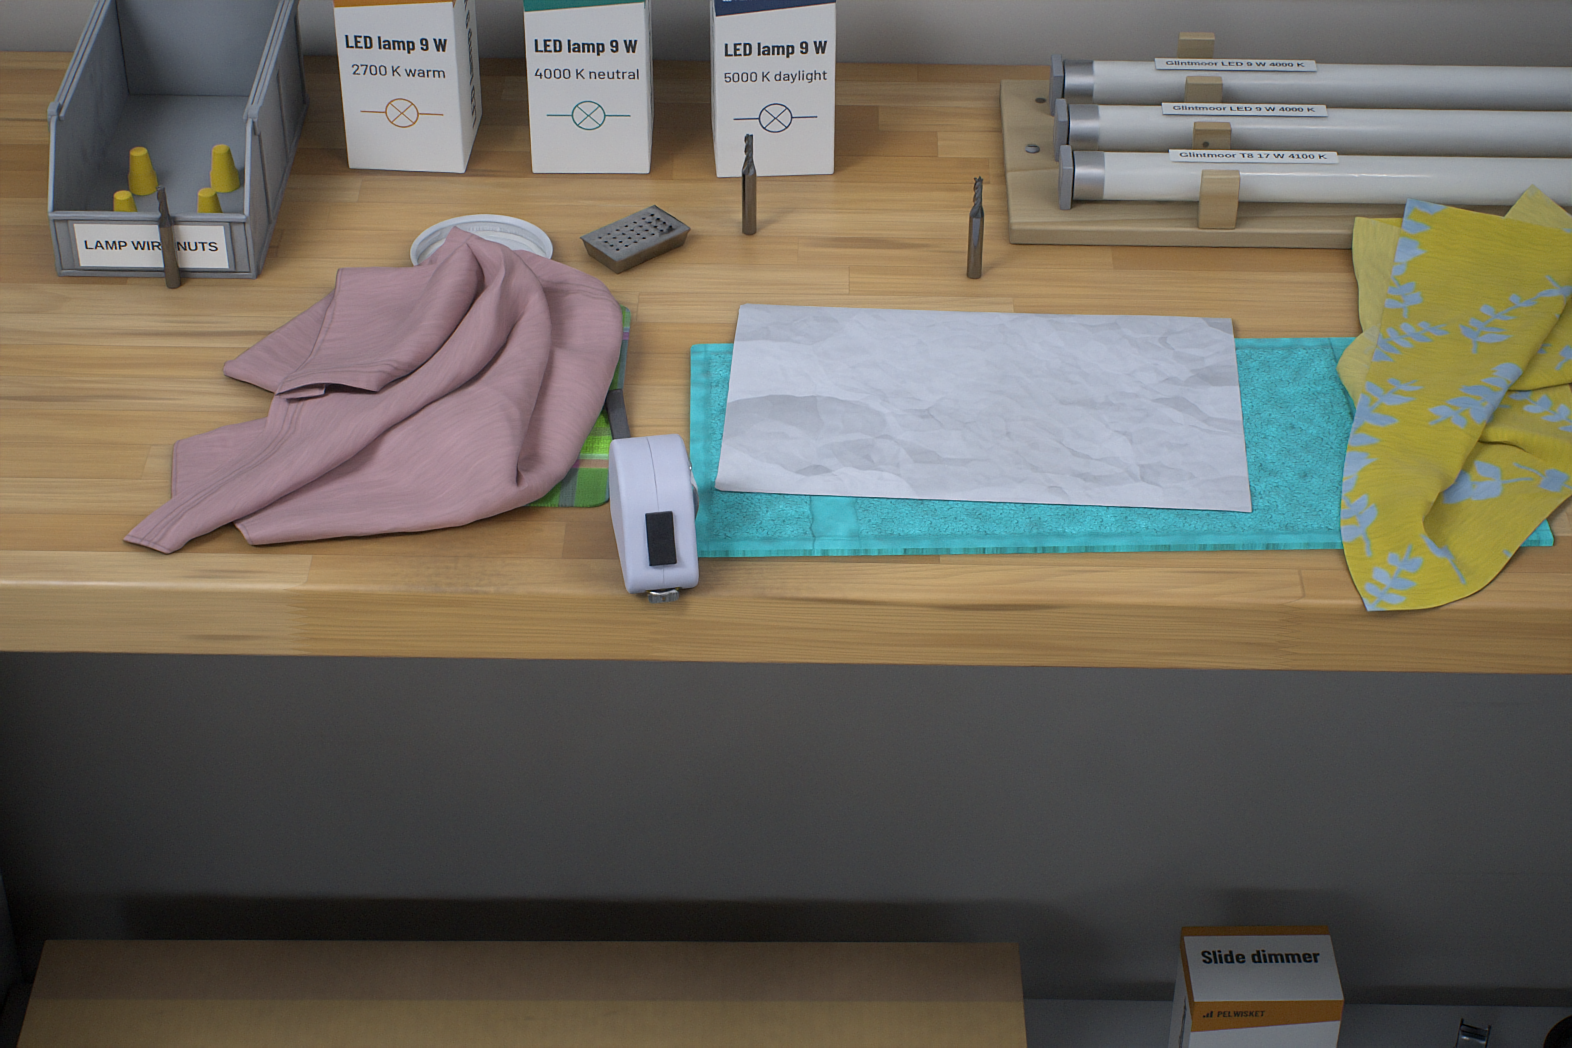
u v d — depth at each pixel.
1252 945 2.082
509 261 1.536
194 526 1.438
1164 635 1.431
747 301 1.611
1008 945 2.094
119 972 2.067
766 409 1.525
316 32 1.810
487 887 2.232
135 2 1.733
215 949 2.085
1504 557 1.439
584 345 1.543
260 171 1.630
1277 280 1.632
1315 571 1.435
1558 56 1.809
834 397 1.534
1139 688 2.109
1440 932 2.247
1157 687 2.108
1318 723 2.126
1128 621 1.426
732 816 2.186
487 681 2.113
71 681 2.118
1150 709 2.120
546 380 1.517
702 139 1.742
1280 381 1.550
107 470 1.490
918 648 1.437
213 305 1.604
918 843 2.200
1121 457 1.496
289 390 1.493
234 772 2.167
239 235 1.608
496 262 1.537
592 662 2.101
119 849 2.214
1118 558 1.442
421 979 2.065
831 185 1.704
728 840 2.200
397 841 2.205
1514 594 1.423
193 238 1.607
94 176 1.690
